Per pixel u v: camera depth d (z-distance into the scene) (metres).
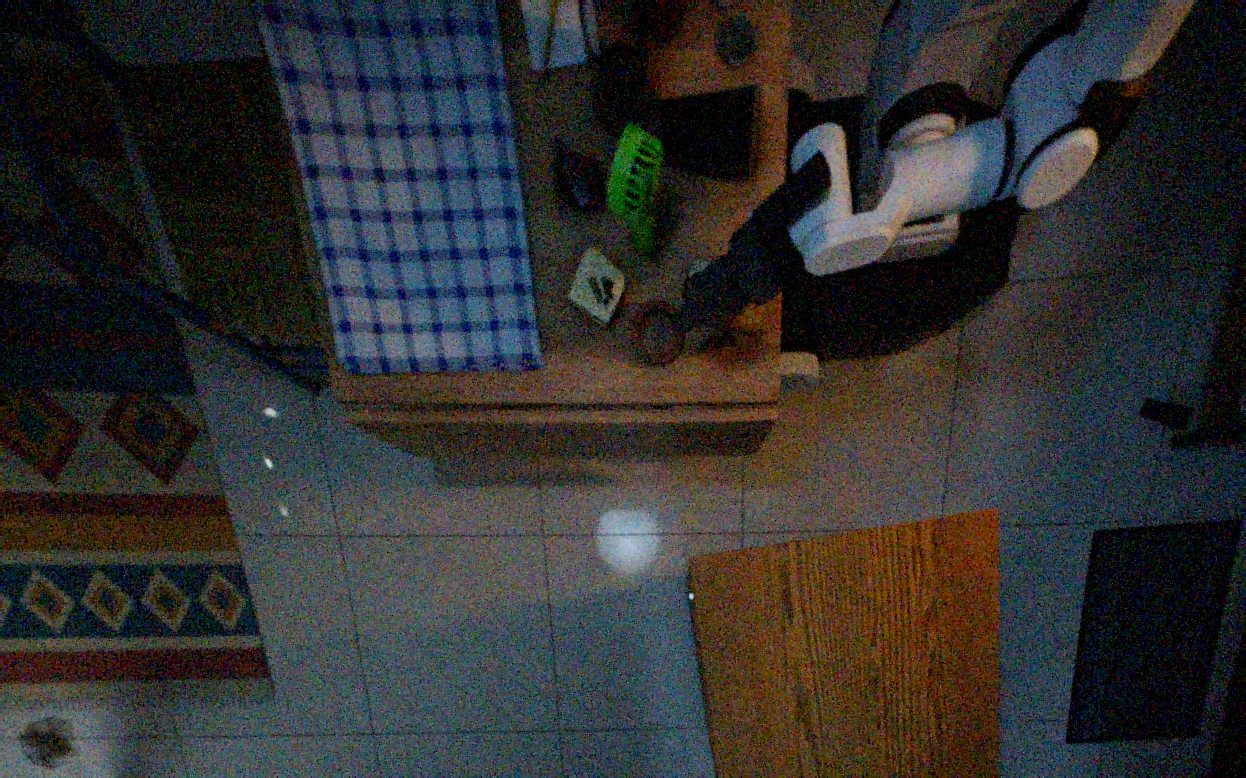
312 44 1.028
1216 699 2.129
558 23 1.043
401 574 1.973
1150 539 1.979
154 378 1.823
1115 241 1.777
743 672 1.094
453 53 1.040
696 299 0.929
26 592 1.973
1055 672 2.094
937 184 0.816
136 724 2.090
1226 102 1.712
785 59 1.063
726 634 1.076
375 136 1.071
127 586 1.970
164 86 1.301
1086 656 2.074
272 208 1.355
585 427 1.248
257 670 2.043
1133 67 0.726
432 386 1.174
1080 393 1.871
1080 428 1.896
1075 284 1.800
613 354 1.164
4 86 1.136
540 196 1.102
